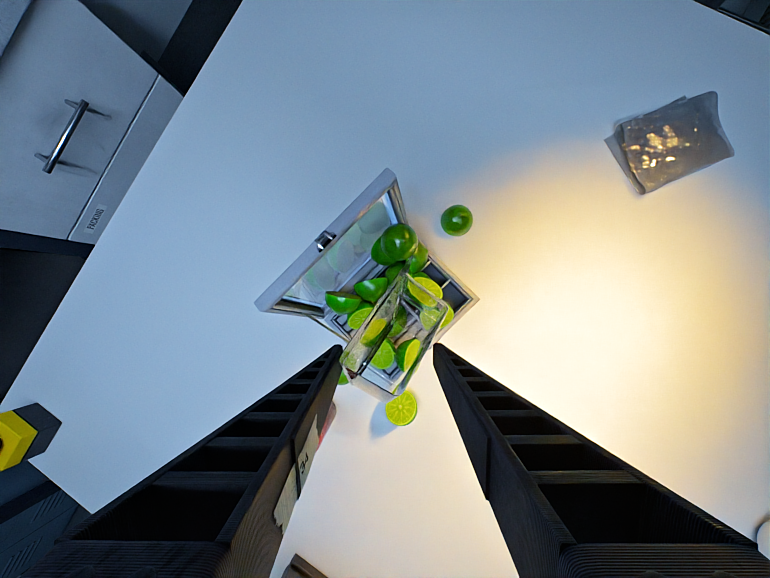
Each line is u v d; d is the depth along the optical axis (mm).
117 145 629
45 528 1175
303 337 440
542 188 414
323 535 426
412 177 433
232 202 459
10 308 1069
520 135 420
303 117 453
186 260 463
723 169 392
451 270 422
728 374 382
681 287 391
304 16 459
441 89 434
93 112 563
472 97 429
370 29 448
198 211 464
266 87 461
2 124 466
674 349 389
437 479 413
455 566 406
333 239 261
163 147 475
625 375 394
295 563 413
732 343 383
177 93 684
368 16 449
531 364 406
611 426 393
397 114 439
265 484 54
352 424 428
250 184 457
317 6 458
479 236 420
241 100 464
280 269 447
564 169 412
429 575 409
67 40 482
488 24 430
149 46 1033
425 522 412
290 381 99
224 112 467
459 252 422
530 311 409
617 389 394
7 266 997
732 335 383
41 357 482
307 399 85
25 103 477
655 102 403
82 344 476
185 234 465
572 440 63
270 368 443
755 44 394
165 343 461
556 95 417
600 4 416
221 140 465
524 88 422
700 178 394
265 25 465
